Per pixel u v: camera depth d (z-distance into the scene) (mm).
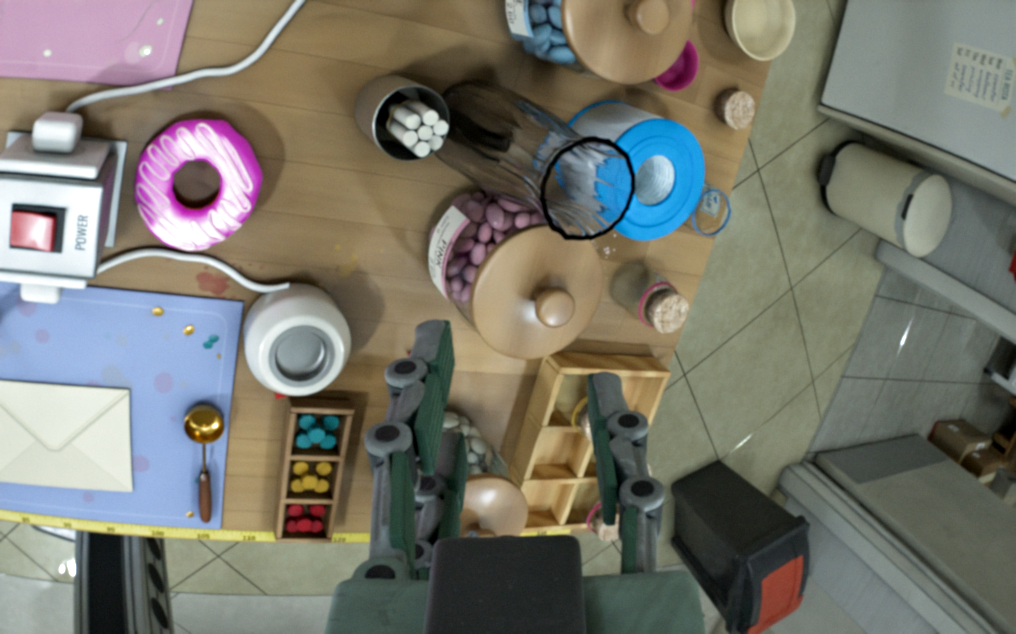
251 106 534
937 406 3052
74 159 420
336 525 741
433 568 148
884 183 1853
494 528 658
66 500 592
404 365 256
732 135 735
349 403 673
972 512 2425
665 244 758
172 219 512
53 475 574
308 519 694
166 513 647
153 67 482
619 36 501
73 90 462
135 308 556
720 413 2313
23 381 530
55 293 456
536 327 581
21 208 394
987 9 1350
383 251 636
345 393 679
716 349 2179
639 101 673
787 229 2095
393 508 197
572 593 140
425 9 557
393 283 653
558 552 150
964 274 2003
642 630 153
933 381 2927
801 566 2050
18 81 435
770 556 2006
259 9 502
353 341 660
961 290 1999
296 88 543
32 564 1530
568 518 842
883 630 2090
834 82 1837
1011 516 2434
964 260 2004
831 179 2030
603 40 498
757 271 2113
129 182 515
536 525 813
